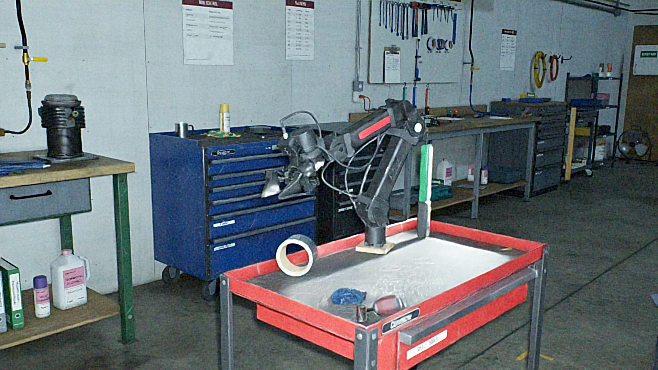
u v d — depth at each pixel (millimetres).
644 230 5430
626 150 9726
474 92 6604
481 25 6514
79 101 2930
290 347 3045
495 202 6505
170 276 3878
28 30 3182
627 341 3170
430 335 1315
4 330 2804
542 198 6748
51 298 3214
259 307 1509
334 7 4832
